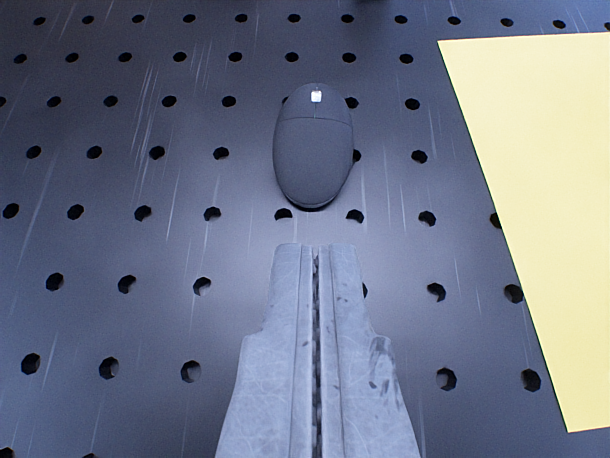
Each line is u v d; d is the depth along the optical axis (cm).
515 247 20.6
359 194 22.2
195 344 18.8
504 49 27.0
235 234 21.3
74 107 25.4
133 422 17.3
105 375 18.6
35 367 19.4
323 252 8.7
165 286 20.0
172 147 23.8
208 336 18.9
